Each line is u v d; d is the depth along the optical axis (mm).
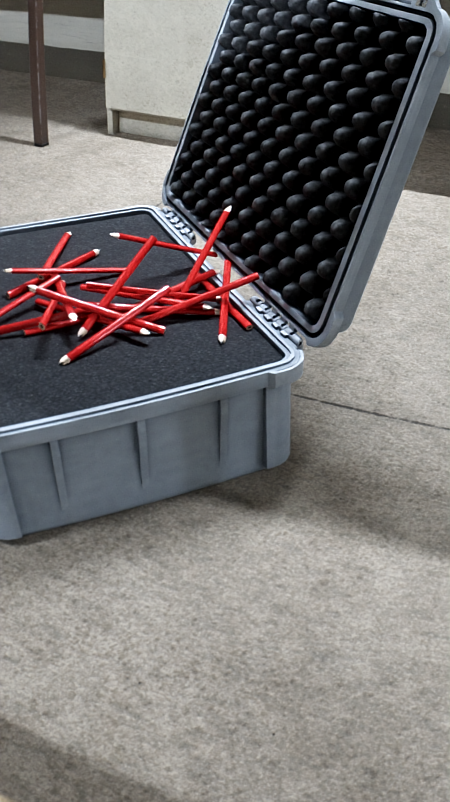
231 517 832
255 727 563
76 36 2676
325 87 989
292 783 508
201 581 732
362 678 626
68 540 762
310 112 1020
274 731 561
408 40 887
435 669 639
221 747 538
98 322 916
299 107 1047
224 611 696
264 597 719
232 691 600
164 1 1972
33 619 646
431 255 1540
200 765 517
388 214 906
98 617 665
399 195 908
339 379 1121
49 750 504
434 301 1362
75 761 498
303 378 1118
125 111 2115
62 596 683
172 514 826
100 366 845
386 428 1015
